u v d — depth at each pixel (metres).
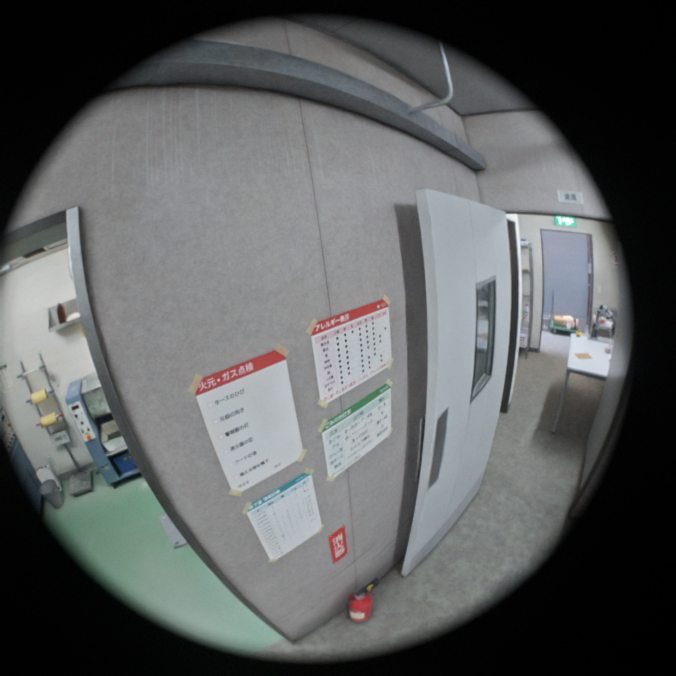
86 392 2.128
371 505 1.002
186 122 0.401
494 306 1.188
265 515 0.664
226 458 0.573
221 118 0.442
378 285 0.808
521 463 1.935
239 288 0.546
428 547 1.379
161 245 0.435
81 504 1.930
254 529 0.648
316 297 0.670
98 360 0.383
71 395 1.978
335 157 0.642
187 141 0.415
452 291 0.856
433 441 0.953
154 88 0.331
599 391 2.317
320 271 0.667
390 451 1.002
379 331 0.836
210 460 0.551
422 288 0.971
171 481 0.495
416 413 1.081
